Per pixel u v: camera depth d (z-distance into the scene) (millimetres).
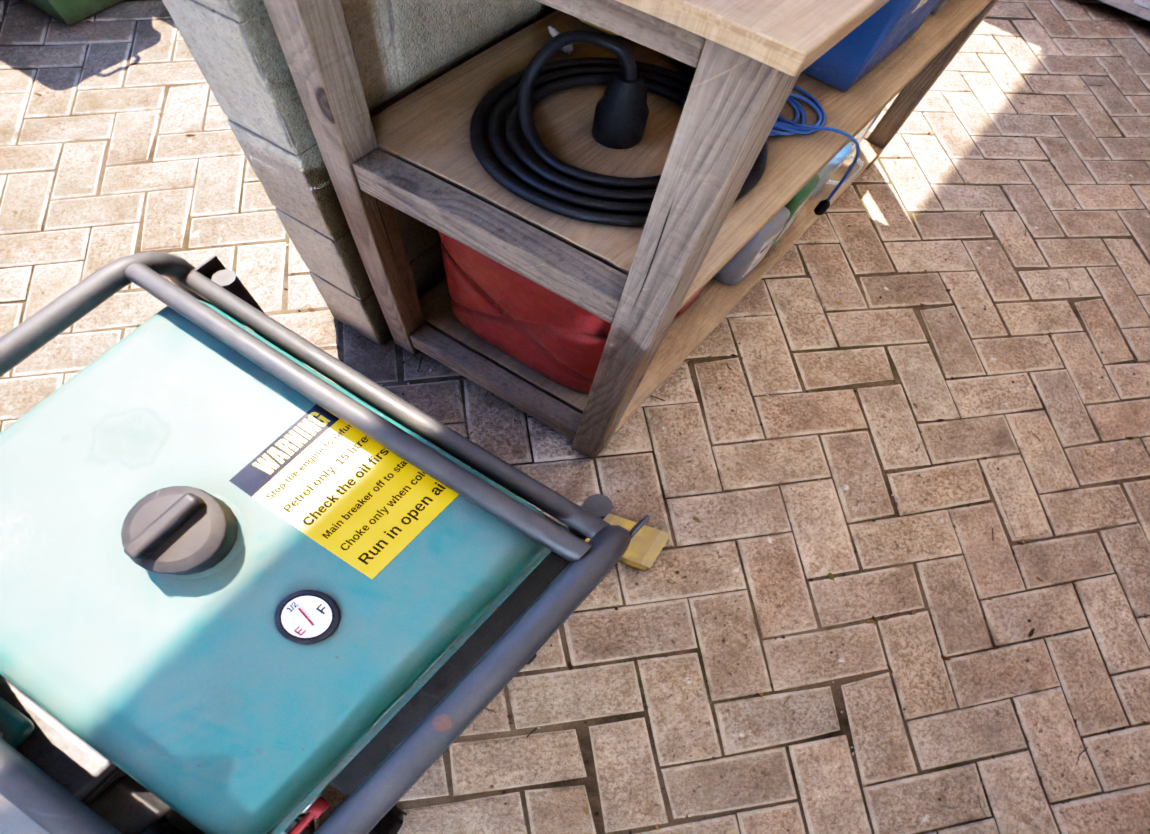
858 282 1381
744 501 1156
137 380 551
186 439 534
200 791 429
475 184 693
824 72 800
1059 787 994
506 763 949
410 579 506
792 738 998
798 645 1060
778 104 376
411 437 524
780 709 1015
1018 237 1482
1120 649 1098
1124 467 1253
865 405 1256
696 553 1110
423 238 1059
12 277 1208
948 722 1024
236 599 487
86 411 536
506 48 792
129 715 445
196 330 576
